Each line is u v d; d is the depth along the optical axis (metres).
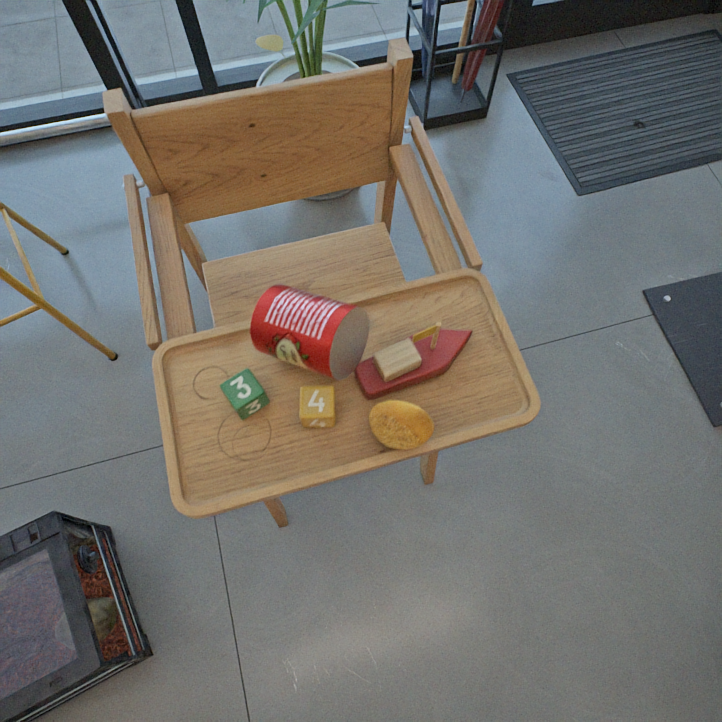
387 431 0.606
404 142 1.885
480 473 1.422
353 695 1.216
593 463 1.438
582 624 1.281
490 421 0.670
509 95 1.986
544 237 1.732
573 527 1.371
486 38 1.690
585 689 1.227
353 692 1.218
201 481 0.635
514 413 0.675
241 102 0.733
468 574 1.322
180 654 1.243
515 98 1.981
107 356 1.513
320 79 0.741
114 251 1.683
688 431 1.478
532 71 2.035
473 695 1.219
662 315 1.607
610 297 1.645
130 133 0.721
